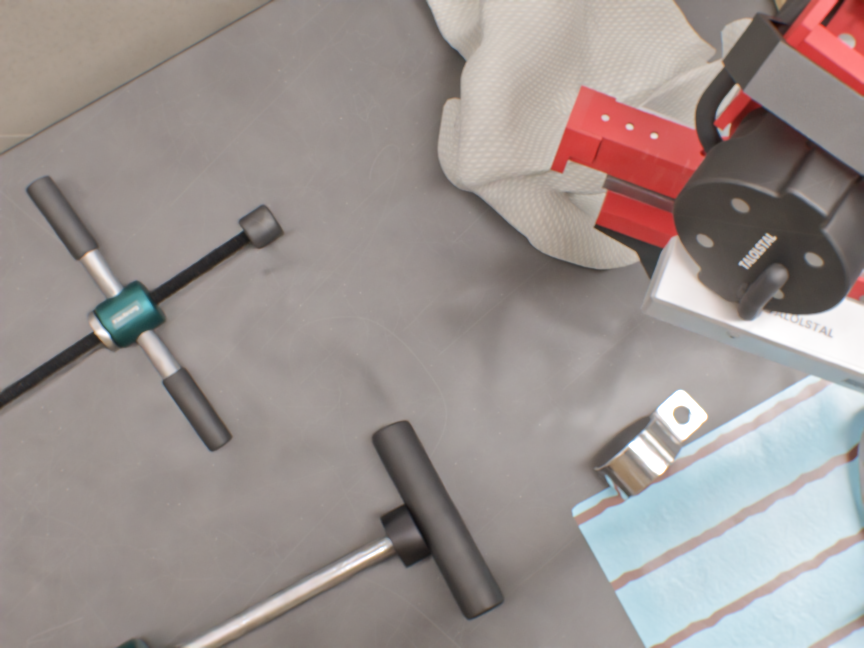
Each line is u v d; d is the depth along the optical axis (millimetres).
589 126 641
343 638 816
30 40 1751
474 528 819
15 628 816
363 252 823
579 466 820
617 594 817
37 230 823
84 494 818
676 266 570
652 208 667
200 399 807
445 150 795
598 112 644
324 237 823
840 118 499
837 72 509
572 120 641
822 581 817
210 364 821
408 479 795
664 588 817
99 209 823
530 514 819
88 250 802
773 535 818
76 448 819
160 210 824
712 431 820
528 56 759
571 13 776
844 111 498
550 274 823
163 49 1752
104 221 823
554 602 817
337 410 820
